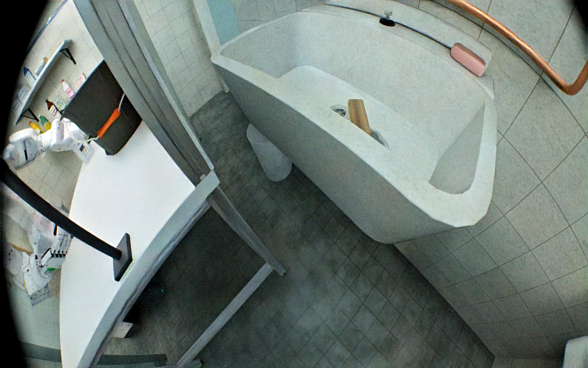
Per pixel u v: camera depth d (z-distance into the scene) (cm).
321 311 82.3
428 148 30.2
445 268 65.3
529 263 27.1
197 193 26.6
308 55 42.9
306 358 73.4
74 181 75.3
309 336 77.8
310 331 78.7
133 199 27.0
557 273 17.7
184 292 89.3
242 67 22.3
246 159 127.2
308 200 108.3
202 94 166.0
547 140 14.4
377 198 15.4
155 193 26.6
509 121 21.4
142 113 13.8
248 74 20.9
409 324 74.4
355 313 80.4
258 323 81.6
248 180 118.8
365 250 92.9
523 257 28.9
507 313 40.2
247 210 109.1
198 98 164.7
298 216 104.5
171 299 87.4
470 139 16.8
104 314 16.9
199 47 132.8
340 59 37.2
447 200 11.0
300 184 113.5
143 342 74.2
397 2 26.2
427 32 25.8
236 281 91.2
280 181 115.8
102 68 20.9
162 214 24.4
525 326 32.2
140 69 11.1
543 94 11.9
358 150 13.4
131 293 22.7
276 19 34.2
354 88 38.7
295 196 110.2
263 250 58.6
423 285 81.3
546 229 19.8
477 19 16.5
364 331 76.3
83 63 46.9
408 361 66.9
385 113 34.8
